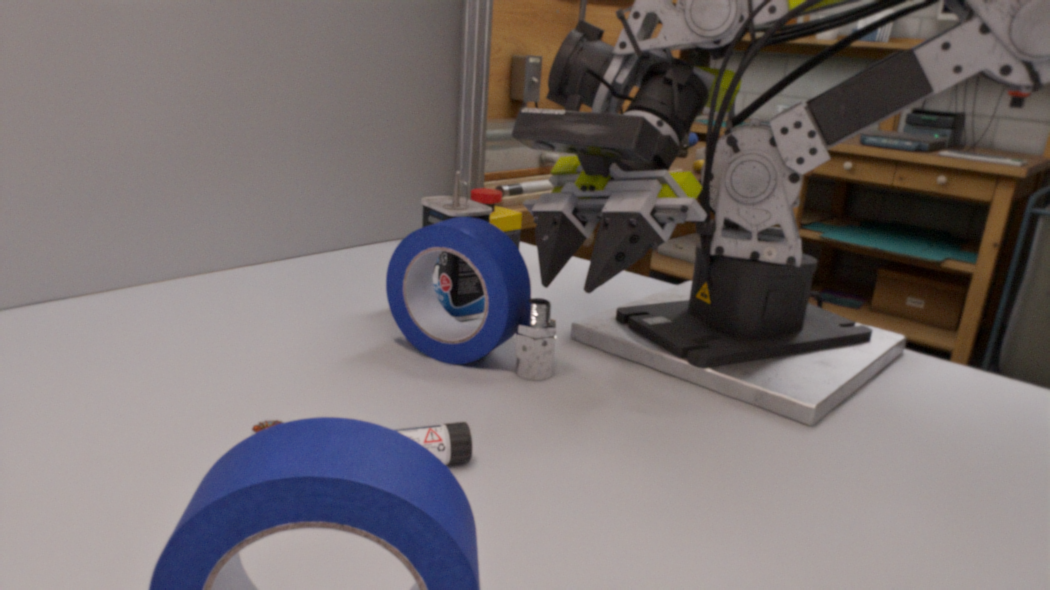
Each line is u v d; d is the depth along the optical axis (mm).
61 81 682
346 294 797
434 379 611
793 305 680
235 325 695
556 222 663
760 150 637
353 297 790
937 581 405
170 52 746
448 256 724
